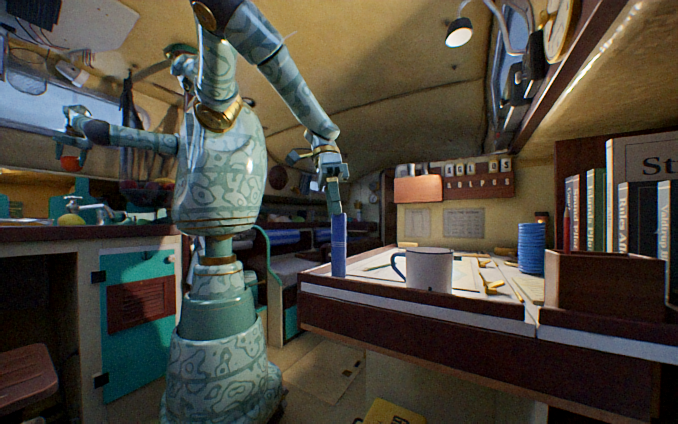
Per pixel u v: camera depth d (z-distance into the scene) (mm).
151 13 876
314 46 1103
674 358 208
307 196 2698
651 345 216
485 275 519
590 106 432
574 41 301
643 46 275
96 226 801
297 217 2617
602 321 236
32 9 733
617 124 502
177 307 1046
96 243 816
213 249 784
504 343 283
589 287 252
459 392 637
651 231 309
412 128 1786
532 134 629
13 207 1044
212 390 667
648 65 307
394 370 740
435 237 1026
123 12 845
